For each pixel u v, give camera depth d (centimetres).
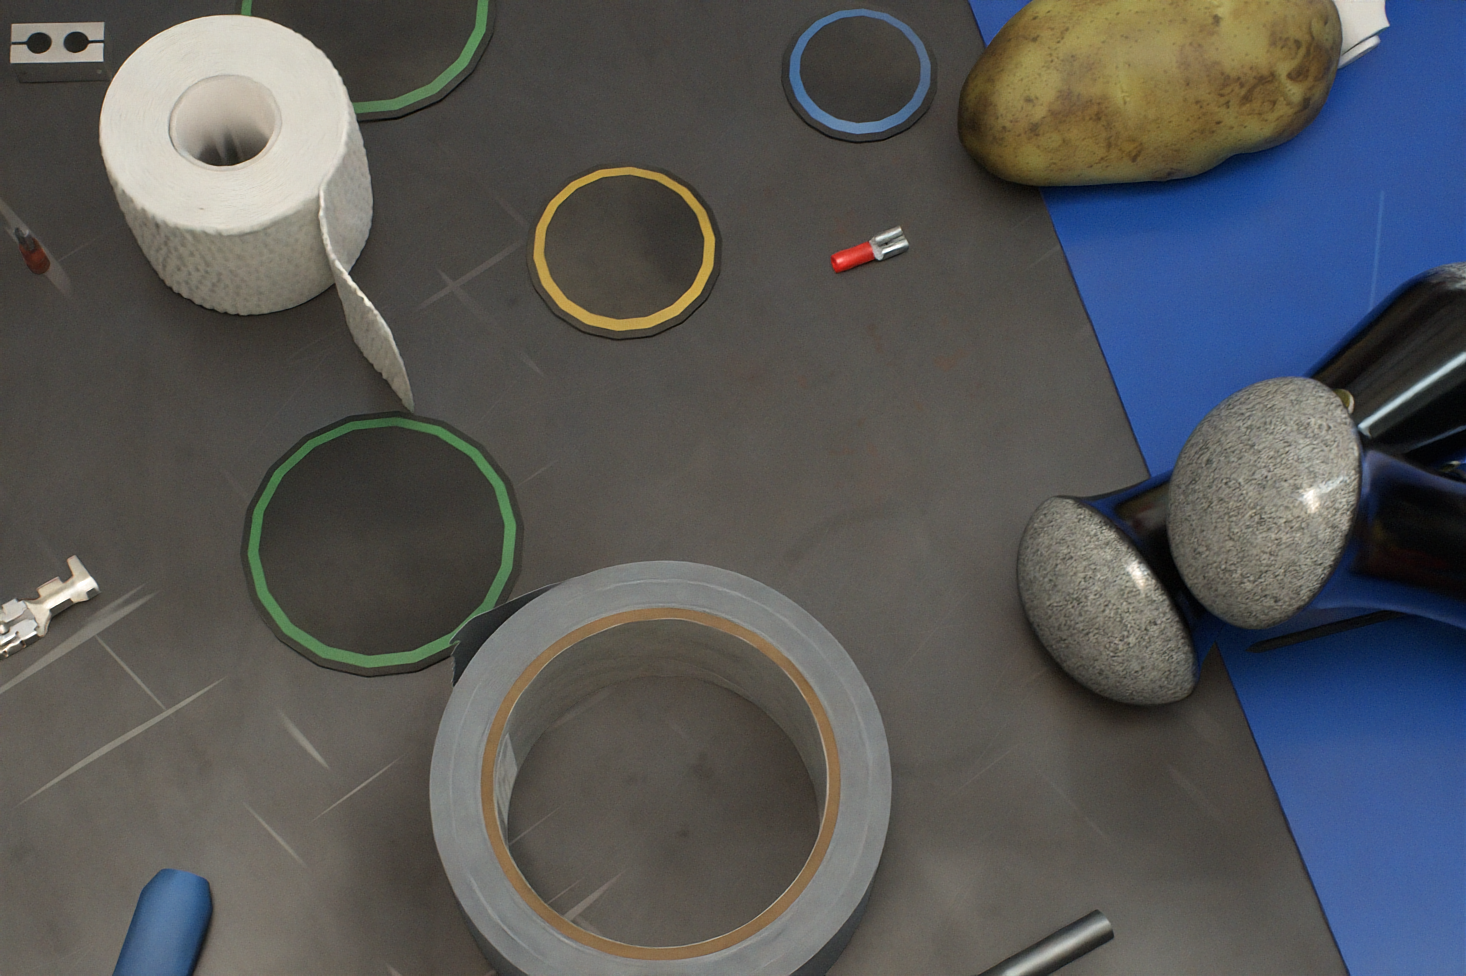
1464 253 69.8
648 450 67.6
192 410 67.8
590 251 69.4
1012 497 67.2
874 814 59.4
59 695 64.9
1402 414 63.1
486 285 69.3
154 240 65.9
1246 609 57.6
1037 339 68.9
